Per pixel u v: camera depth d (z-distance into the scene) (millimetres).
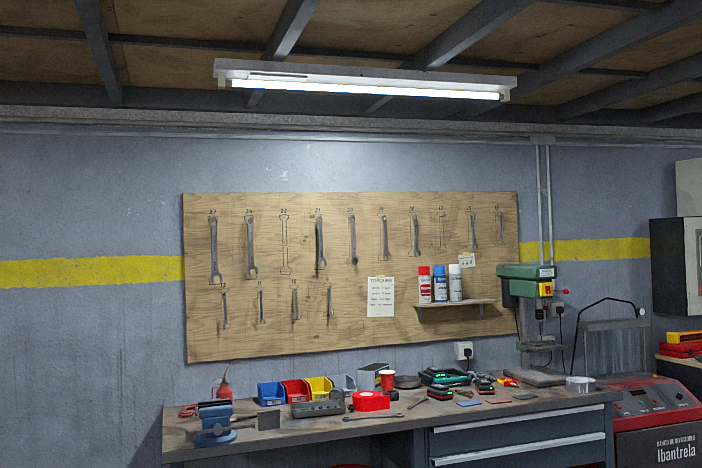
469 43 2008
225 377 2829
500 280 3280
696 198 3539
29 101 2557
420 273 3052
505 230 3299
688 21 1870
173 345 2760
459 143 3250
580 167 3492
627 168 3598
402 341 3090
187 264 2768
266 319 2875
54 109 2632
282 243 2909
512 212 3316
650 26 1974
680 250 3416
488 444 2557
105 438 2659
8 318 2554
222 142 2855
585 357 3274
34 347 2582
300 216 2941
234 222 2840
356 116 3050
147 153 2748
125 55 2267
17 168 2580
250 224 2819
